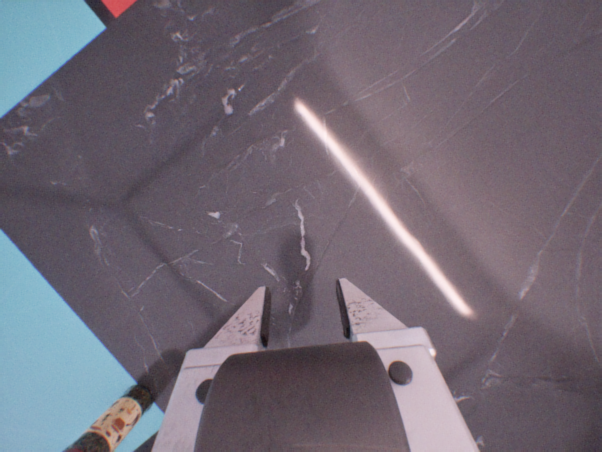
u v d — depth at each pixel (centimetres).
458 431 5.8
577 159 39.8
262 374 5.6
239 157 39.0
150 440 40.7
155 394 40.1
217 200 39.2
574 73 39.3
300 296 39.9
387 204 39.6
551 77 39.3
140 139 38.7
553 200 40.0
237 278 39.7
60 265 39.2
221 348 10.0
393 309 40.2
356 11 38.5
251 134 38.9
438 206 39.7
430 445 5.7
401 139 39.3
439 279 40.1
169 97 38.6
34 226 39.0
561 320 40.7
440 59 39.0
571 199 40.0
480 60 39.1
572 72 39.3
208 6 38.2
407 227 39.8
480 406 41.0
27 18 38.2
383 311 11.2
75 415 40.4
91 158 38.7
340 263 39.8
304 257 39.7
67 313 39.8
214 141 38.9
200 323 39.8
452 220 39.8
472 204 39.8
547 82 39.3
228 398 5.1
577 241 40.3
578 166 39.8
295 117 38.9
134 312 39.6
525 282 40.4
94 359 40.1
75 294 39.4
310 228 39.6
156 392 40.1
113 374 40.2
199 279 39.6
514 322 40.6
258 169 39.1
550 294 40.5
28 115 38.4
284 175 39.2
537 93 39.4
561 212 40.1
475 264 40.1
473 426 41.1
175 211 39.2
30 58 38.4
